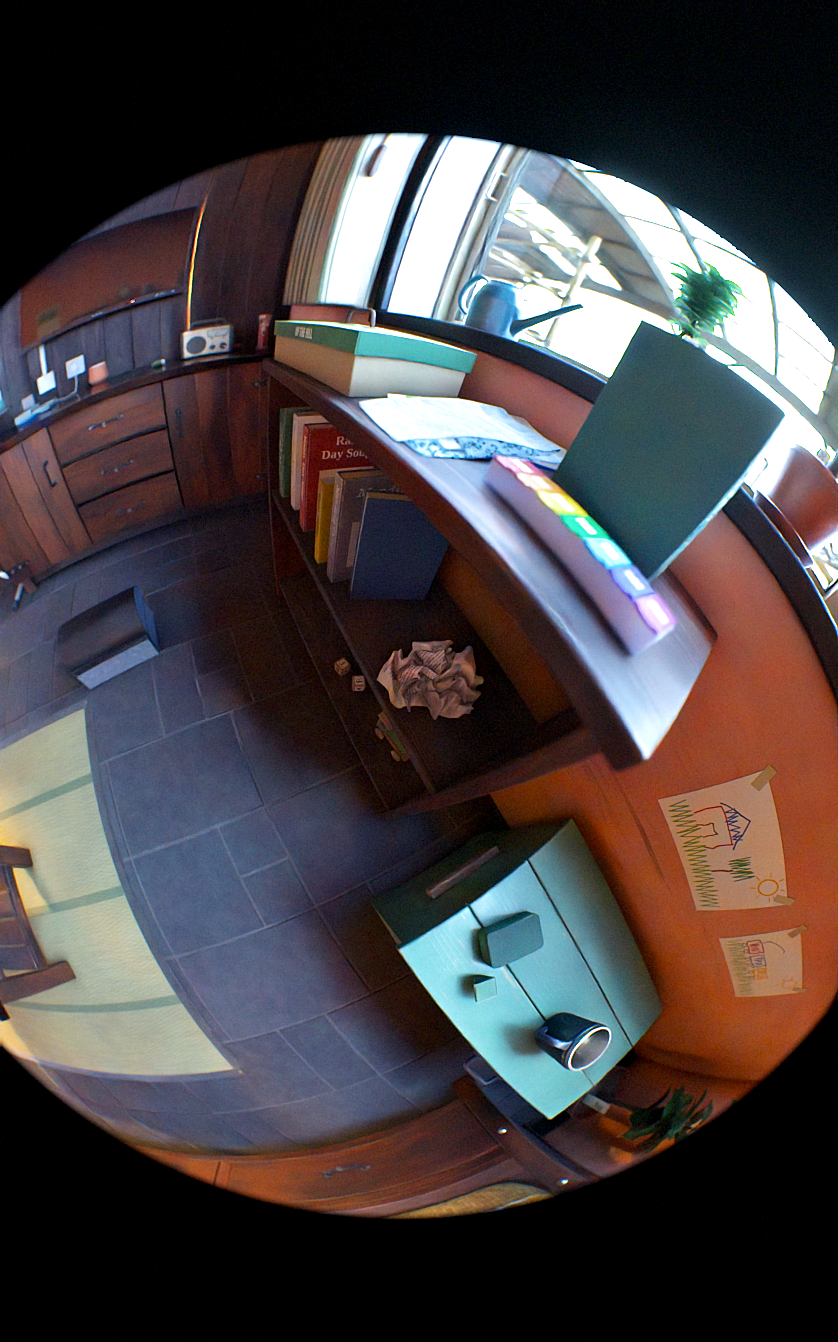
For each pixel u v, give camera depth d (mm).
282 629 1026
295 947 598
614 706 145
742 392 67
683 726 321
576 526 178
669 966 342
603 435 191
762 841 207
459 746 495
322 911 664
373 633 560
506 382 342
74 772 617
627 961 361
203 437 848
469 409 298
